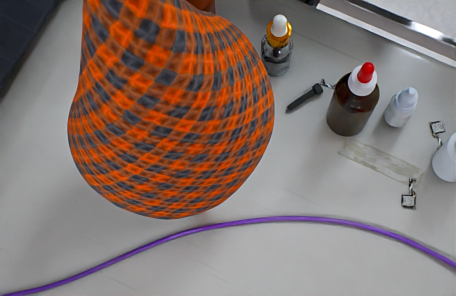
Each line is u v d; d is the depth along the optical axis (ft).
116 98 1.227
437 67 2.037
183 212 1.809
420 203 1.917
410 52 2.056
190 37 1.145
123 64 1.126
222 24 1.475
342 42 2.069
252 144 1.614
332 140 1.978
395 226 1.900
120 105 1.244
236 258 1.886
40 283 1.879
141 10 1.013
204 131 1.372
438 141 1.967
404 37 2.211
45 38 2.099
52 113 2.026
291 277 1.867
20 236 1.919
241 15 2.104
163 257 1.892
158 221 1.922
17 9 2.034
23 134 2.009
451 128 1.980
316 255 1.882
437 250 1.877
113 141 1.385
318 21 2.091
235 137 1.496
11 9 2.034
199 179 1.590
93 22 1.081
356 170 1.950
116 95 1.218
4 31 2.013
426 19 4.972
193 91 1.231
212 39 1.269
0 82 1.965
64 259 1.897
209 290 1.862
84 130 1.462
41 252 1.904
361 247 1.886
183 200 1.703
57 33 2.103
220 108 1.348
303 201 1.928
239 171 1.689
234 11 2.109
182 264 1.885
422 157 1.956
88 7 1.066
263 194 1.937
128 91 1.193
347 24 2.091
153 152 1.400
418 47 4.908
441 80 2.024
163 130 1.316
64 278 1.882
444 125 1.983
